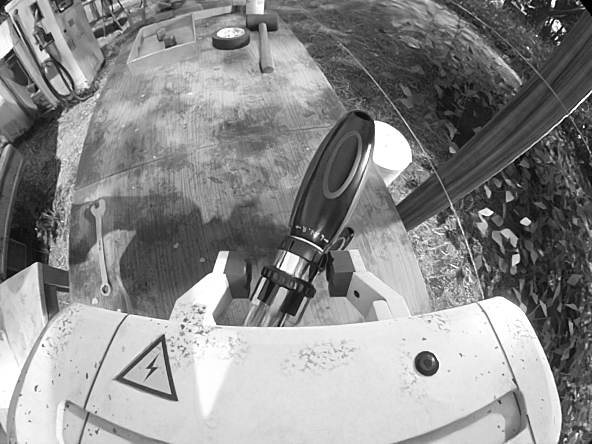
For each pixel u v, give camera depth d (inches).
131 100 15.67
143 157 13.86
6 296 7.25
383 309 2.97
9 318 6.80
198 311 2.89
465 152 12.30
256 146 15.12
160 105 15.67
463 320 2.34
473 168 11.98
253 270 12.40
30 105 42.84
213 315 3.55
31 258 34.22
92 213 11.79
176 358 2.00
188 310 2.89
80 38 40.04
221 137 15.07
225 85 17.07
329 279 4.13
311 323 11.81
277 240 13.13
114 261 11.31
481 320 2.28
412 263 13.71
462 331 2.21
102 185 12.75
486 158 10.70
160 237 12.26
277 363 2.07
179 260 12.00
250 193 13.89
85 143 13.69
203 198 13.40
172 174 13.68
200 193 13.49
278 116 16.33
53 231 39.90
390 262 13.54
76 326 2.00
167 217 12.71
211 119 15.56
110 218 12.12
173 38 17.96
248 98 16.72
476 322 2.27
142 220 12.42
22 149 45.24
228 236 12.84
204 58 18.46
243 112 16.10
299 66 19.17
